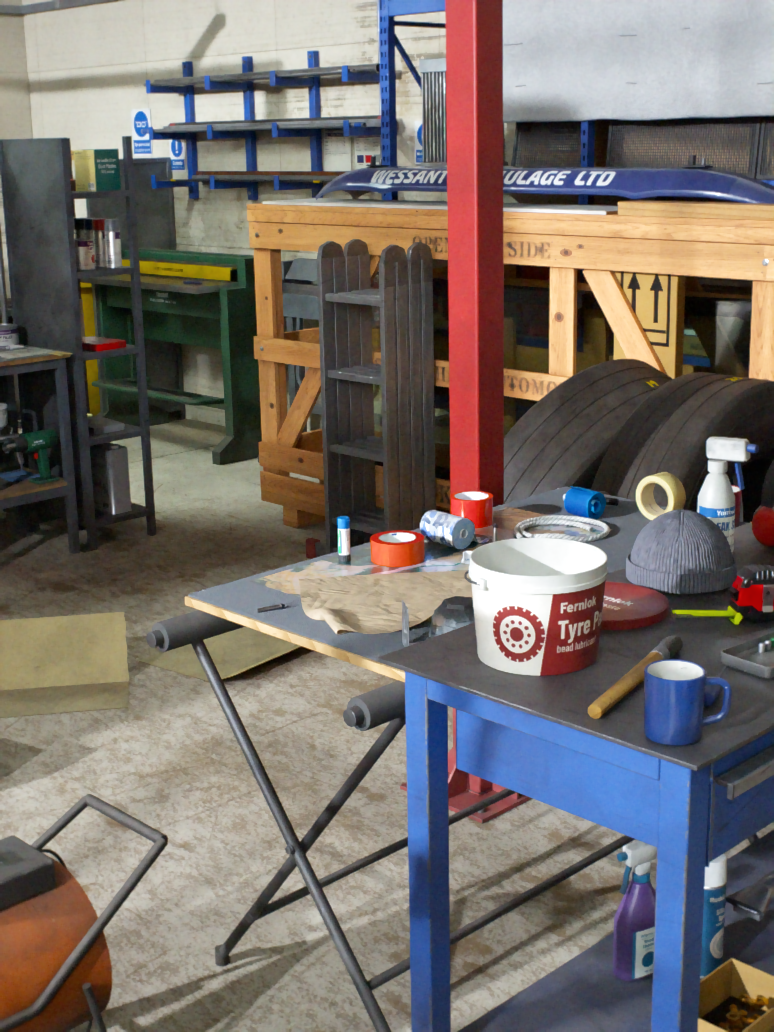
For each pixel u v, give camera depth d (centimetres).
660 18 525.1
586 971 271.5
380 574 295.4
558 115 566.4
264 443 648.5
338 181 598.5
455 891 332.9
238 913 325.3
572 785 214.3
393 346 542.0
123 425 624.2
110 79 889.9
